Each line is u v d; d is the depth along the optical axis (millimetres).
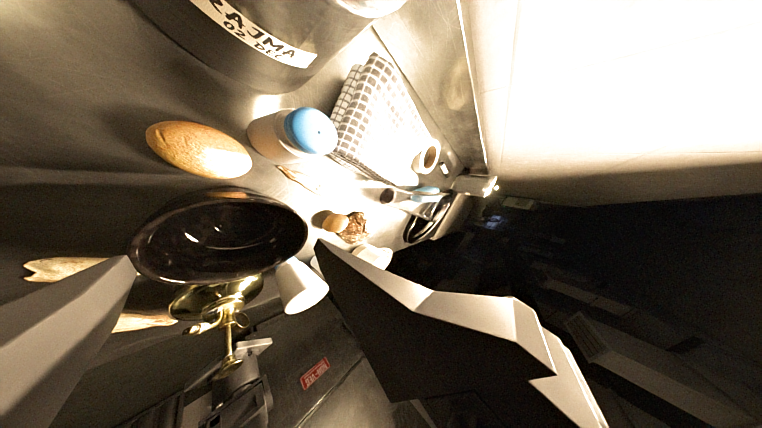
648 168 425
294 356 1071
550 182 764
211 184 150
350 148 173
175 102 114
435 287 3273
